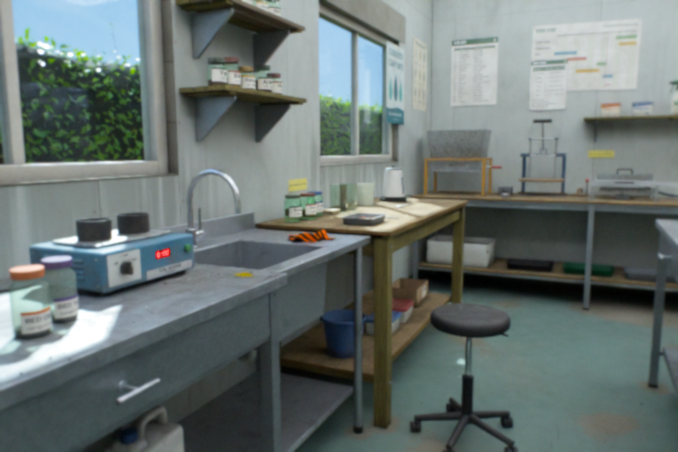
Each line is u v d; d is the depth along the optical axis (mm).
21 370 844
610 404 2634
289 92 2796
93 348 938
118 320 1095
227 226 2346
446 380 2930
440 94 5137
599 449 2239
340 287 3504
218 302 1234
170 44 2019
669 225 2542
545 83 4725
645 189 4226
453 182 5190
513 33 4791
